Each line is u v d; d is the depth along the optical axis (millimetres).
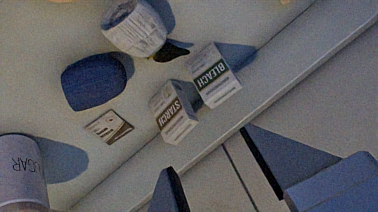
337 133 638
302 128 675
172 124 696
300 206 99
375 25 665
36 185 644
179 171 769
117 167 864
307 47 699
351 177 98
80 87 608
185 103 705
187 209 127
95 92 621
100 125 749
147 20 566
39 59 612
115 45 590
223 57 692
